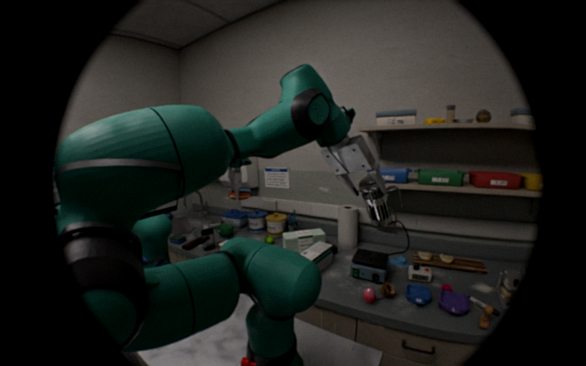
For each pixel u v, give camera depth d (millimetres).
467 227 983
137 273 162
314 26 1198
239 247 427
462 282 820
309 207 1405
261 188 1615
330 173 1322
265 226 1489
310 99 374
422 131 1039
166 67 1740
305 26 1223
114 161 160
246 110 1551
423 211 1103
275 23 1313
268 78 1414
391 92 1075
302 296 355
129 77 1483
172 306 242
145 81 1599
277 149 441
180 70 1845
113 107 1412
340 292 838
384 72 1072
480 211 967
